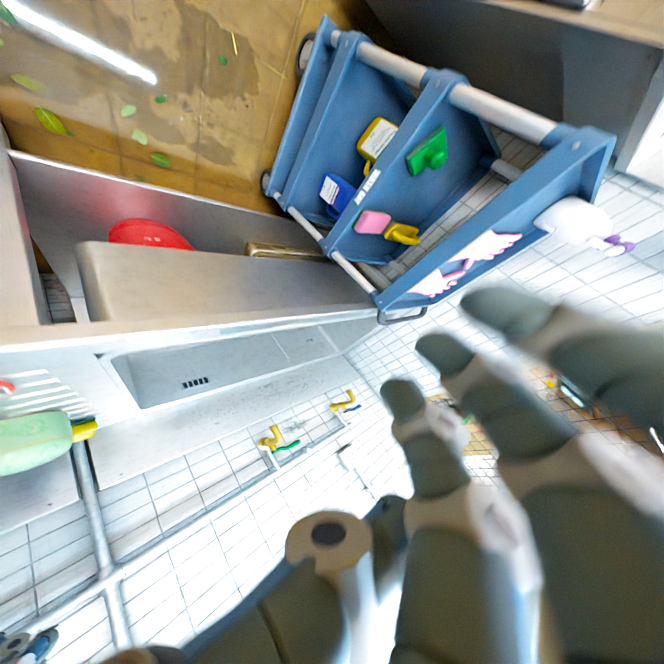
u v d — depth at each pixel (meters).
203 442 0.712
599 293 0.581
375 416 1.136
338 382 1.148
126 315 0.367
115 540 0.523
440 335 0.103
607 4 0.292
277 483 0.747
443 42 0.521
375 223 0.636
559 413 0.065
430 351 0.102
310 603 0.053
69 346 0.270
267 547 0.633
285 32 0.564
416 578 0.054
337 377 1.169
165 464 0.651
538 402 0.068
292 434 0.880
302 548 0.068
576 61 0.360
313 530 0.075
